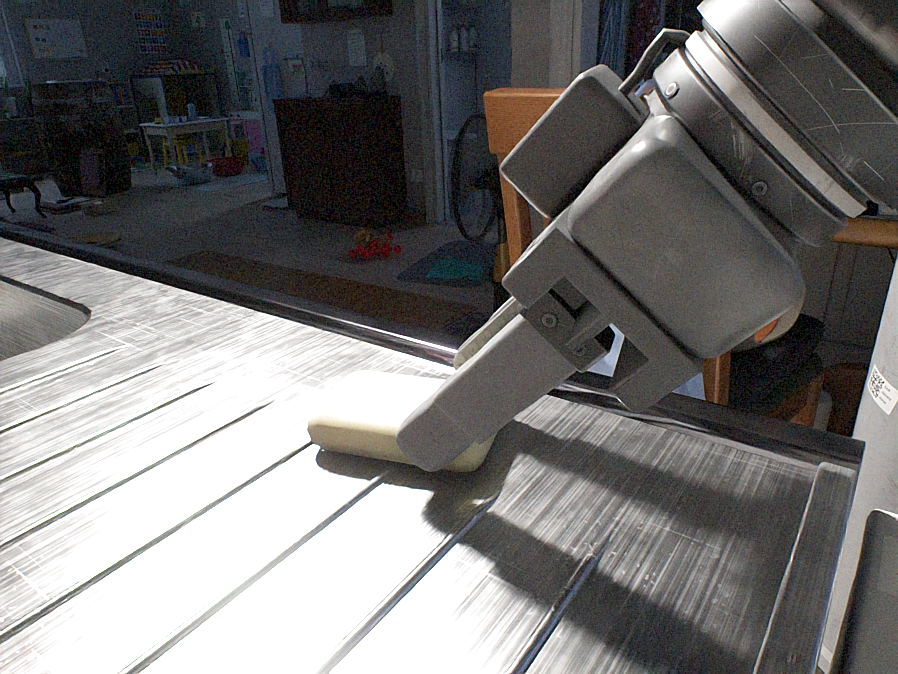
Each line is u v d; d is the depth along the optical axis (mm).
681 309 137
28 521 217
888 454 506
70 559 199
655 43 165
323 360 324
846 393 1480
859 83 126
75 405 291
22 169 6884
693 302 135
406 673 157
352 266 3319
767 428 240
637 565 187
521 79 2156
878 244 1019
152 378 313
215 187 5649
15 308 487
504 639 165
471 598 178
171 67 7303
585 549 194
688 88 148
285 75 4638
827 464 218
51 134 5201
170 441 260
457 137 2001
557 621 169
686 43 159
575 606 174
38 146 6967
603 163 169
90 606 181
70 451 256
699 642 162
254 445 254
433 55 3722
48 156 5318
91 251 517
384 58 3873
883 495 517
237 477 235
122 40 7449
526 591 180
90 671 161
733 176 144
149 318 389
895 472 504
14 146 6648
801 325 1109
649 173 127
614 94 165
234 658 163
